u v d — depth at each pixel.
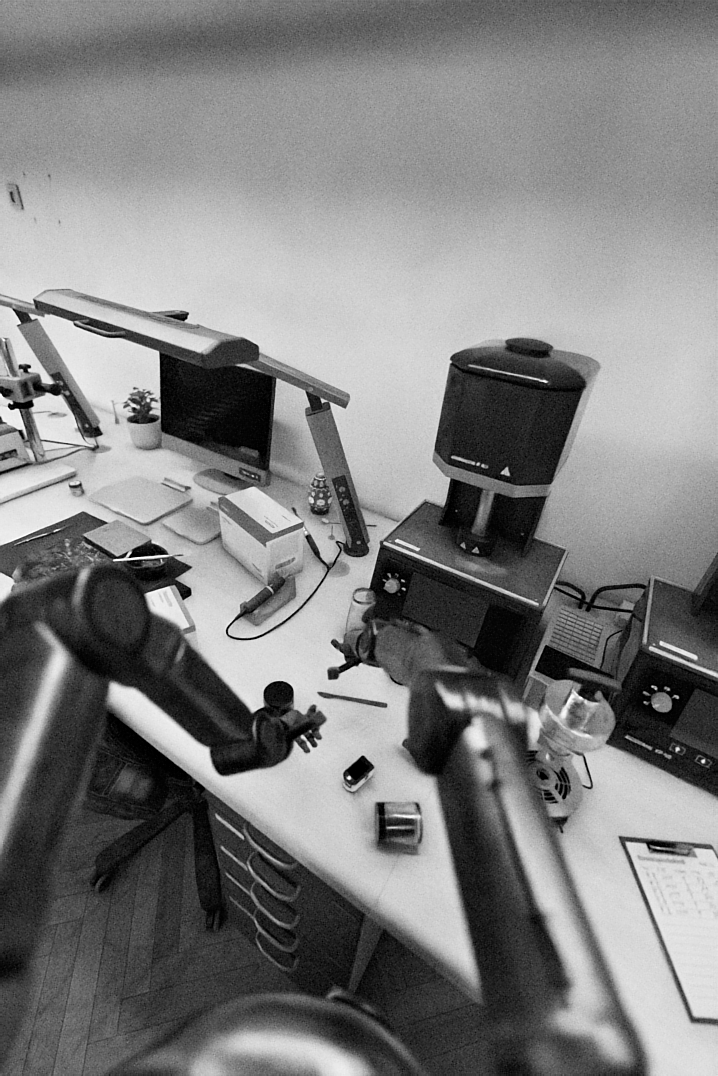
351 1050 0.373
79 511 1.521
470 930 0.322
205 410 1.593
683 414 1.058
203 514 1.537
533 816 0.341
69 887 1.466
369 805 0.818
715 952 0.678
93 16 1.405
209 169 1.421
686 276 0.955
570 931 0.284
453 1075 1.199
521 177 1.028
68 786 0.326
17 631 0.365
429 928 0.680
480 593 1.010
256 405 1.472
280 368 1.115
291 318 1.495
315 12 1.099
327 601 1.250
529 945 0.278
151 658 0.450
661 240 0.952
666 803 0.861
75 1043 1.196
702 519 1.129
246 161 1.347
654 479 1.146
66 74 1.547
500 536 1.162
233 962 1.348
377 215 1.222
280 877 0.948
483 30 0.957
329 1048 0.372
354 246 1.289
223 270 1.554
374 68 1.085
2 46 1.639
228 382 1.503
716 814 0.851
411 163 1.129
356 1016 0.406
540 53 0.927
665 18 0.824
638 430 1.119
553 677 0.967
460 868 0.347
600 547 1.289
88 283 1.941
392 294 1.290
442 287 1.214
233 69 1.255
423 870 0.741
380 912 0.700
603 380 1.113
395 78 1.072
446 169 1.096
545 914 0.282
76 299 1.067
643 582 1.268
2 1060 0.245
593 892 0.734
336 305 1.393
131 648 0.408
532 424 0.812
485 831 0.334
